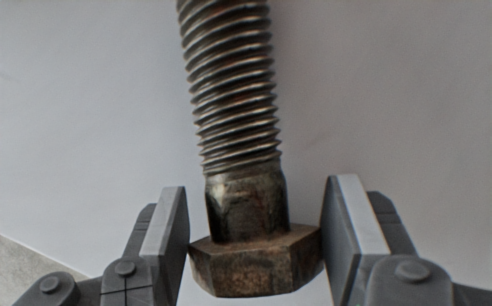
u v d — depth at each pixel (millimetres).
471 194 102
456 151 99
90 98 125
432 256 111
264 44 86
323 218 104
